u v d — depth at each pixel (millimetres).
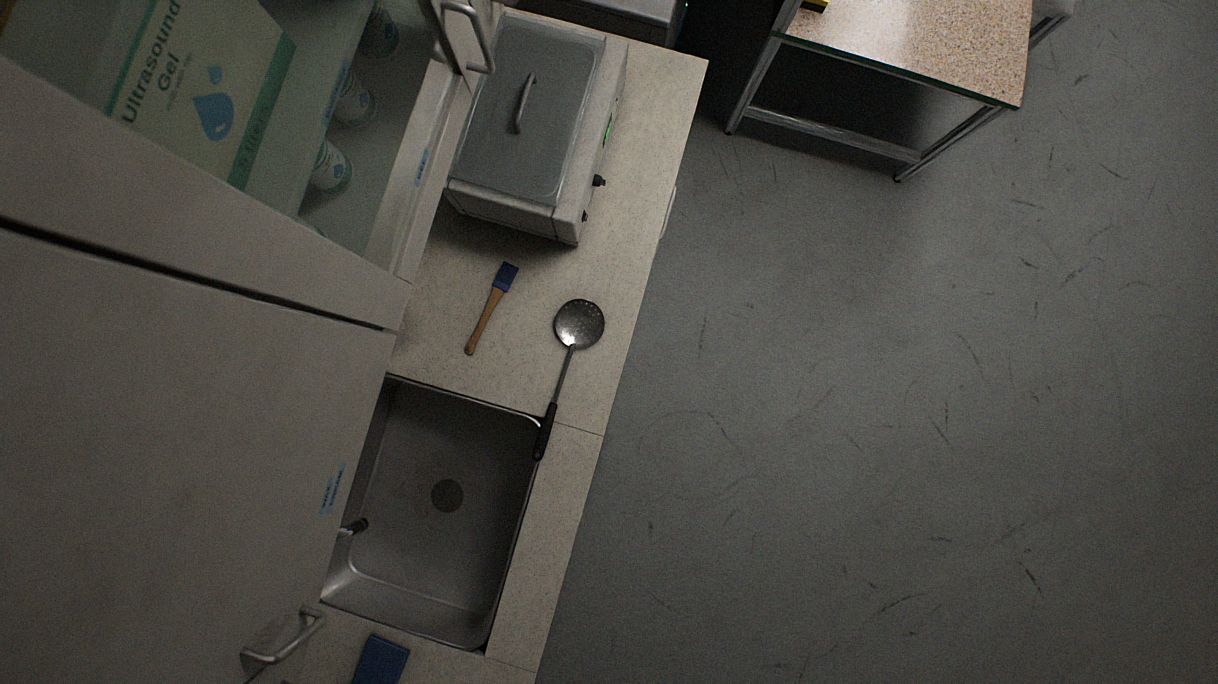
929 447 2195
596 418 1300
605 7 1419
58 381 280
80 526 315
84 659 334
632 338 2232
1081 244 2267
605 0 1413
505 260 1331
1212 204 2286
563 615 2141
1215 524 2160
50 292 263
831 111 2313
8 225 249
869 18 1598
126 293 314
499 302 1323
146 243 319
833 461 2191
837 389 2215
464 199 1190
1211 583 2137
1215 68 2347
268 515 549
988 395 2212
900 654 2125
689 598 2146
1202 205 2285
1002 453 2192
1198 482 2177
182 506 412
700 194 2282
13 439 258
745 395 2213
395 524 1467
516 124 1108
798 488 2182
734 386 2216
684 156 2296
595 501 2178
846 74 2328
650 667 2123
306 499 625
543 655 2127
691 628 2136
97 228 282
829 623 2137
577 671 2122
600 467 2189
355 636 1256
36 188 241
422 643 1256
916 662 2122
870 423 2203
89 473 315
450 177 1151
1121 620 2129
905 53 1589
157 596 403
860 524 2170
